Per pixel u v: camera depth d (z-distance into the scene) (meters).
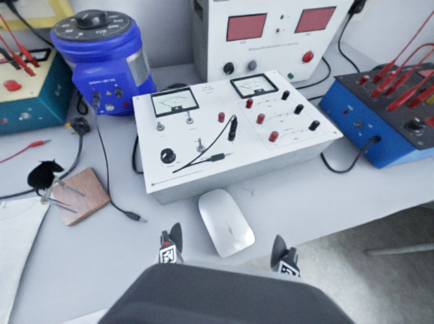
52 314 0.211
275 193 0.300
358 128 0.338
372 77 0.361
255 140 0.266
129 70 0.325
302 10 0.328
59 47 0.293
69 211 0.254
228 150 0.255
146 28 0.452
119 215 0.278
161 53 0.513
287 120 0.291
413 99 0.301
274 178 0.316
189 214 0.279
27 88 0.327
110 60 0.307
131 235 0.261
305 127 0.282
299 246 0.908
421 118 0.292
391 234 0.943
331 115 0.392
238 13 0.305
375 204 0.290
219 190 0.290
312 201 0.292
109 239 0.258
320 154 0.343
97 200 0.279
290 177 0.318
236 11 0.301
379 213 0.281
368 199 0.294
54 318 0.209
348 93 0.345
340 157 0.343
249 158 0.247
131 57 0.326
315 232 0.264
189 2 0.431
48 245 0.253
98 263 0.241
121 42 0.299
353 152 0.350
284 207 0.286
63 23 0.313
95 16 0.295
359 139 0.342
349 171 0.318
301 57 0.417
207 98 0.323
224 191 0.287
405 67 0.384
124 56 0.316
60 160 0.337
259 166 0.274
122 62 0.303
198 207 0.286
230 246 0.237
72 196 0.283
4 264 0.228
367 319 0.749
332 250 0.898
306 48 0.400
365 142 0.332
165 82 0.486
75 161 0.326
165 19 0.447
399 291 0.804
